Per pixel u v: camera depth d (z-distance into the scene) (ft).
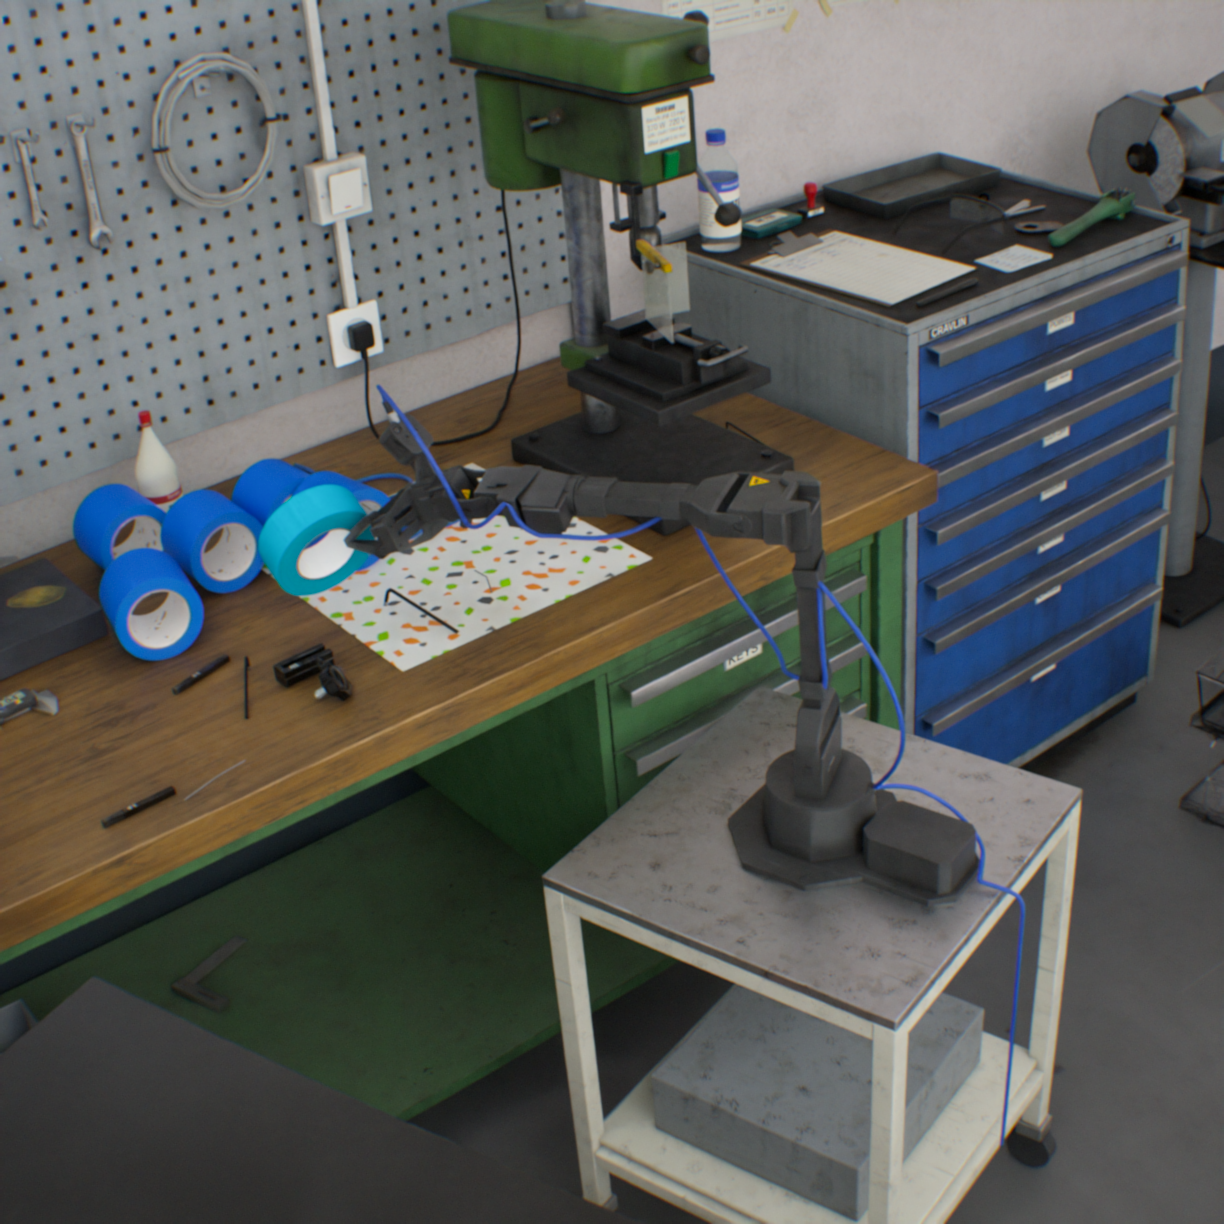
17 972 8.795
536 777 8.086
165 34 7.335
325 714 6.608
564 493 6.268
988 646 9.632
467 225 8.731
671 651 7.552
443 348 9.103
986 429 8.909
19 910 5.737
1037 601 9.772
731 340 9.348
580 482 6.295
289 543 6.570
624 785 7.676
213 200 7.699
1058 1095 8.275
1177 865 9.696
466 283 8.861
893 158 10.693
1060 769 10.588
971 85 10.900
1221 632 11.783
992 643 9.646
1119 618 10.258
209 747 6.467
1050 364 8.927
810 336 8.823
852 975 6.022
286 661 6.824
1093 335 9.220
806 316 8.788
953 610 9.295
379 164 8.277
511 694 6.823
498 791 8.474
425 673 6.810
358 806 9.880
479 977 8.506
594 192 7.765
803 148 10.184
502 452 8.512
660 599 7.170
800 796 6.493
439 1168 3.702
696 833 6.791
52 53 7.042
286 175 7.984
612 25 7.140
